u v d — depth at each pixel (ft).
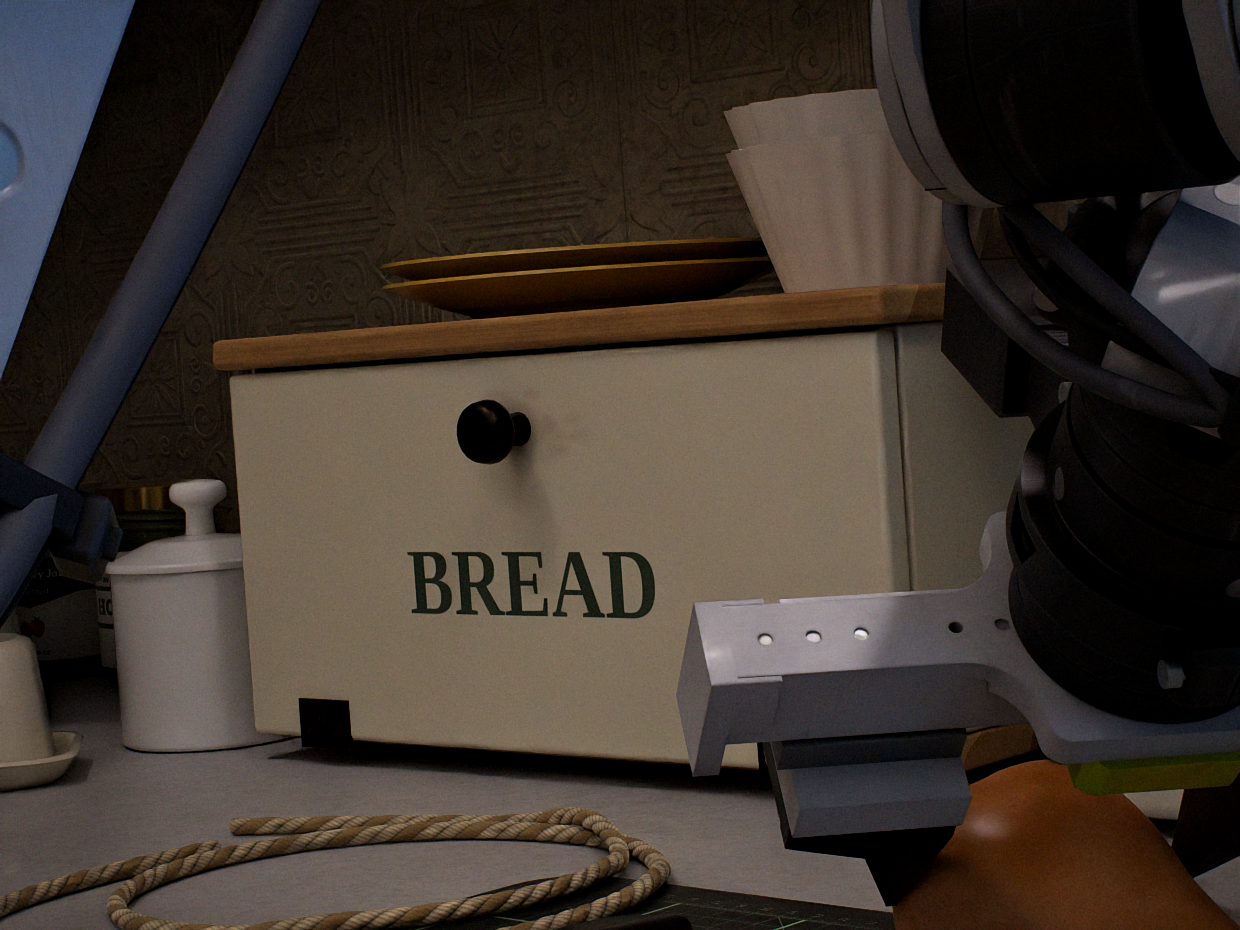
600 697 3.380
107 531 0.702
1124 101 1.368
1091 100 1.378
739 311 3.162
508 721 3.495
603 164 4.462
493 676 3.508
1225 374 1.416
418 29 4.734
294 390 3.731
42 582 5.034
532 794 3.382
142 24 5.255
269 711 3.821
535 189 4.572
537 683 3.454
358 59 4.845
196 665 3.960
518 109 4.585
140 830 3.316
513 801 3.338
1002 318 1.509
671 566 3.282
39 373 5.574
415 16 4.737
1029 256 1.516
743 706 1.702
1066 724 1.685
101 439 0.715
